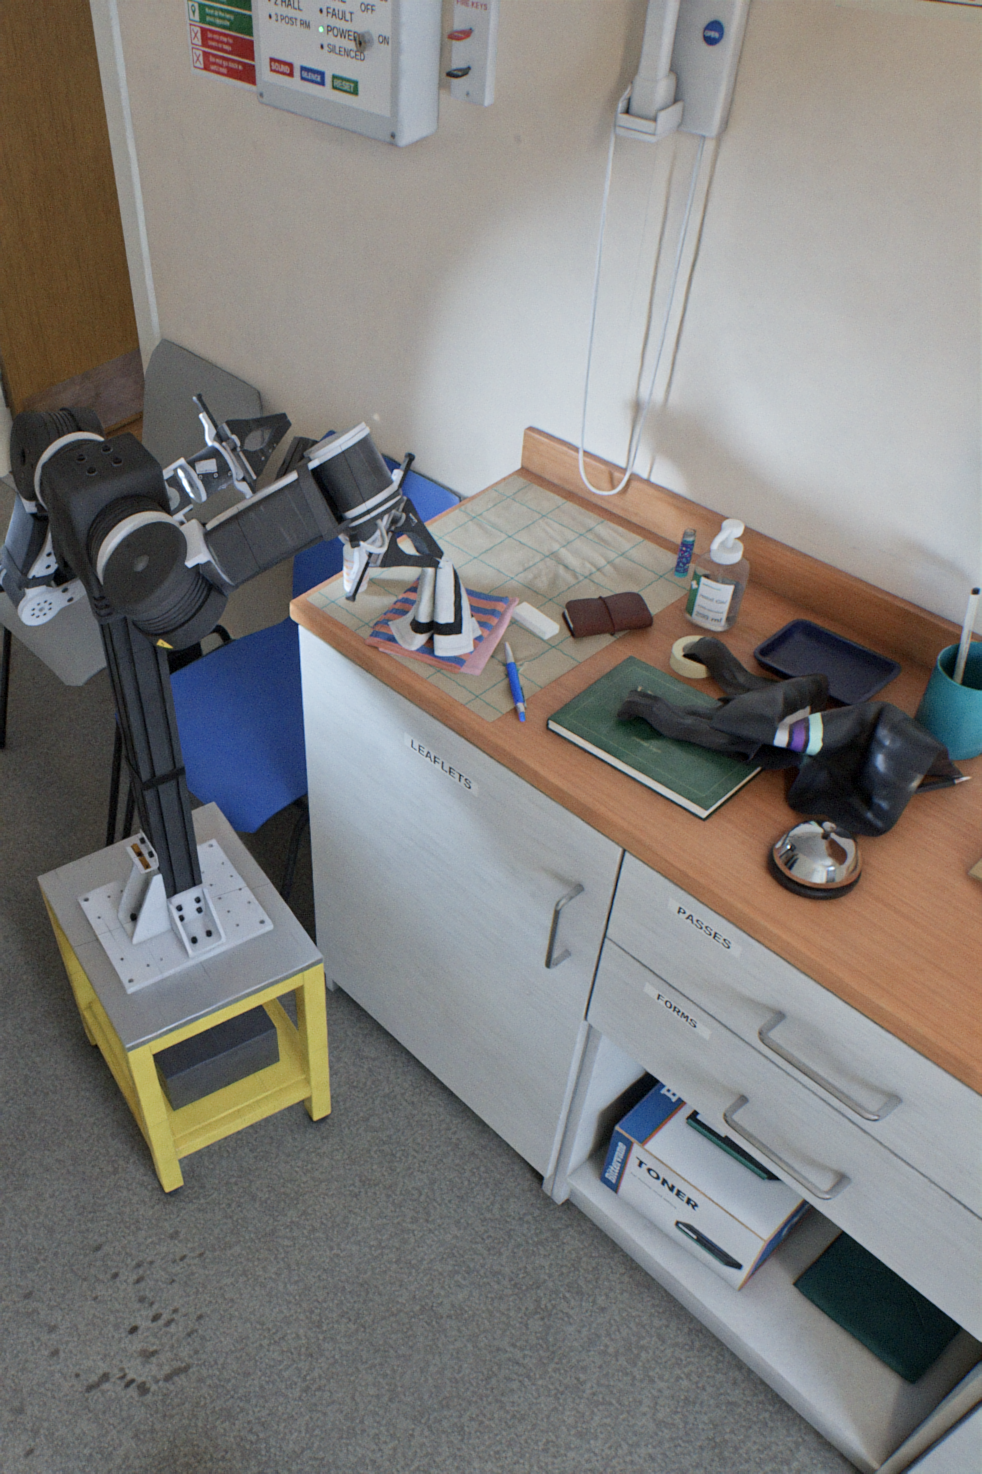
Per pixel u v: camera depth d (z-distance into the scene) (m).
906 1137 1.217
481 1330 1.879
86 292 3.425
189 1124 2.007
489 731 1.449
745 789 1.339
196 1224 2.052
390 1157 2.084
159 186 2.185
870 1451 1.617
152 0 1.946
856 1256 1.773
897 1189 1.268
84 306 3.447
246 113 1.903
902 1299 1.729
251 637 2.340
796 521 1.480
